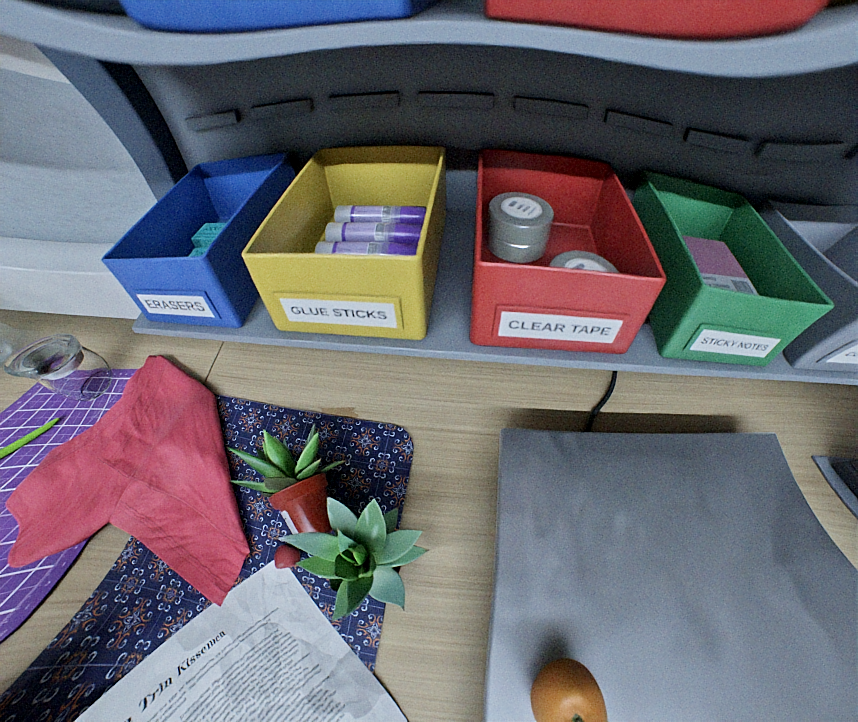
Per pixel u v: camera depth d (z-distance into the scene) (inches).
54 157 13.37
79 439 13.91
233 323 10.23
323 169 12.12
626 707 7.92
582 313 8.64
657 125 9.86
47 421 15.01
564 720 6.61
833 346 8.47
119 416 14.56
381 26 4.07
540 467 12.63
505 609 9.78
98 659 9.88
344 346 10.19
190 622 10.32
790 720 8.03
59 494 12.58
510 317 8.94
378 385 16.94
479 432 15.58
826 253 11.85
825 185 10.59
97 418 15.18
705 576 9.79
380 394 16.66
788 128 9.39
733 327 8.39
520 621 9.51
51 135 12.65
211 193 13.03
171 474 13.15
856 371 9.30
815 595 9.43
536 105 10.13
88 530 11.72
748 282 9.79
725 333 8.53
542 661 8.69
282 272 8.50
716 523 10.85
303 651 10.04
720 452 12.54
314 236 12.23
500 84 9.97
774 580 9.61
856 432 14.77
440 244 12.21
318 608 11.06
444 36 4.16
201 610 10.59
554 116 10.60
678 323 8.82
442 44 9.08
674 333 9.06
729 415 15.64
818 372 9.42
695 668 8.37
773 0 3.71
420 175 12.27
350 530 10.75
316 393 16.65
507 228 10.95
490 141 11.63
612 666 8.46
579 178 11.70
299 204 10.76
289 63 9.56
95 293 16.30
